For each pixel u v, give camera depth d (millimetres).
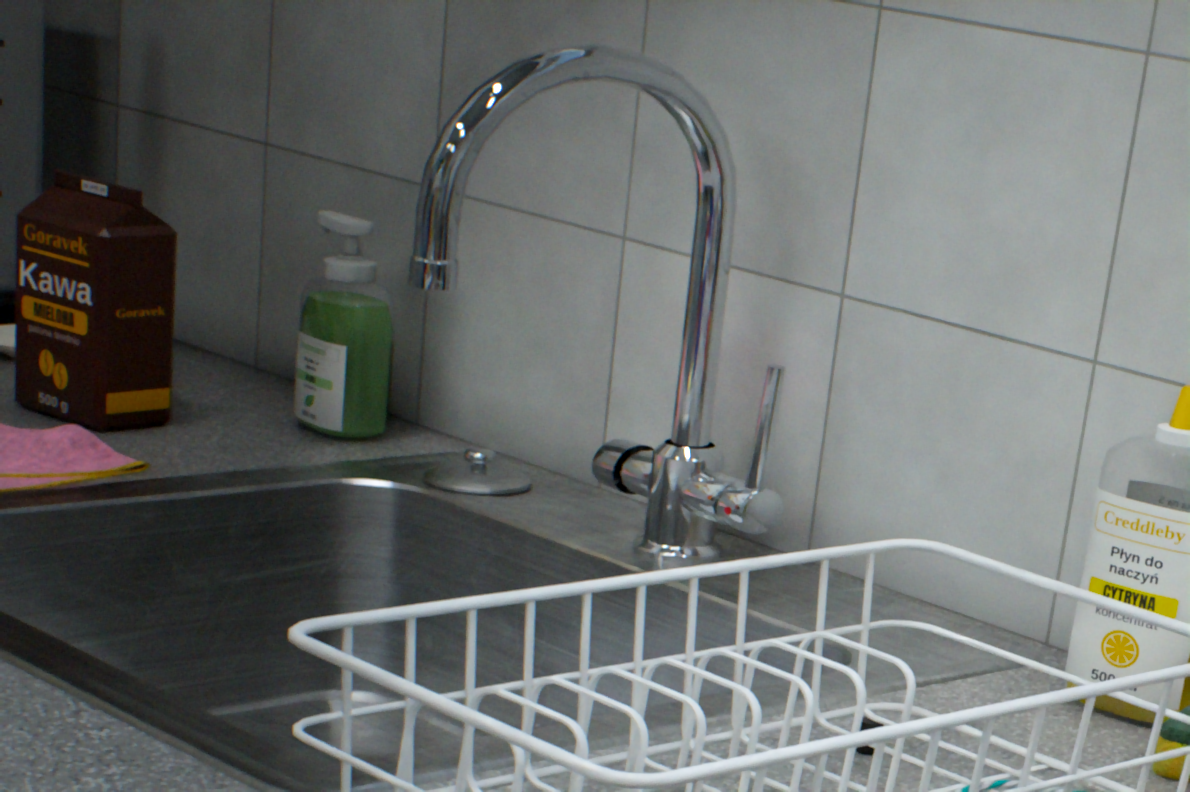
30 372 1800
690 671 1155
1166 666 1411
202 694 1704
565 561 1647
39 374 1795
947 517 1590
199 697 1703
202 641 1692
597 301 1757
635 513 1730
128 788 1173
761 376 1670
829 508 1654
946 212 1543
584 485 1798
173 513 1649
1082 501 1519
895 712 1404
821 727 1366
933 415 1581
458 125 1414
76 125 2125
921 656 1500
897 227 1570
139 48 2046
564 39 1728
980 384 1552
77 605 1620
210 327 2058
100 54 2082
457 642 1725
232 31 1963
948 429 1576
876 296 1592
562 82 1447
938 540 1599
